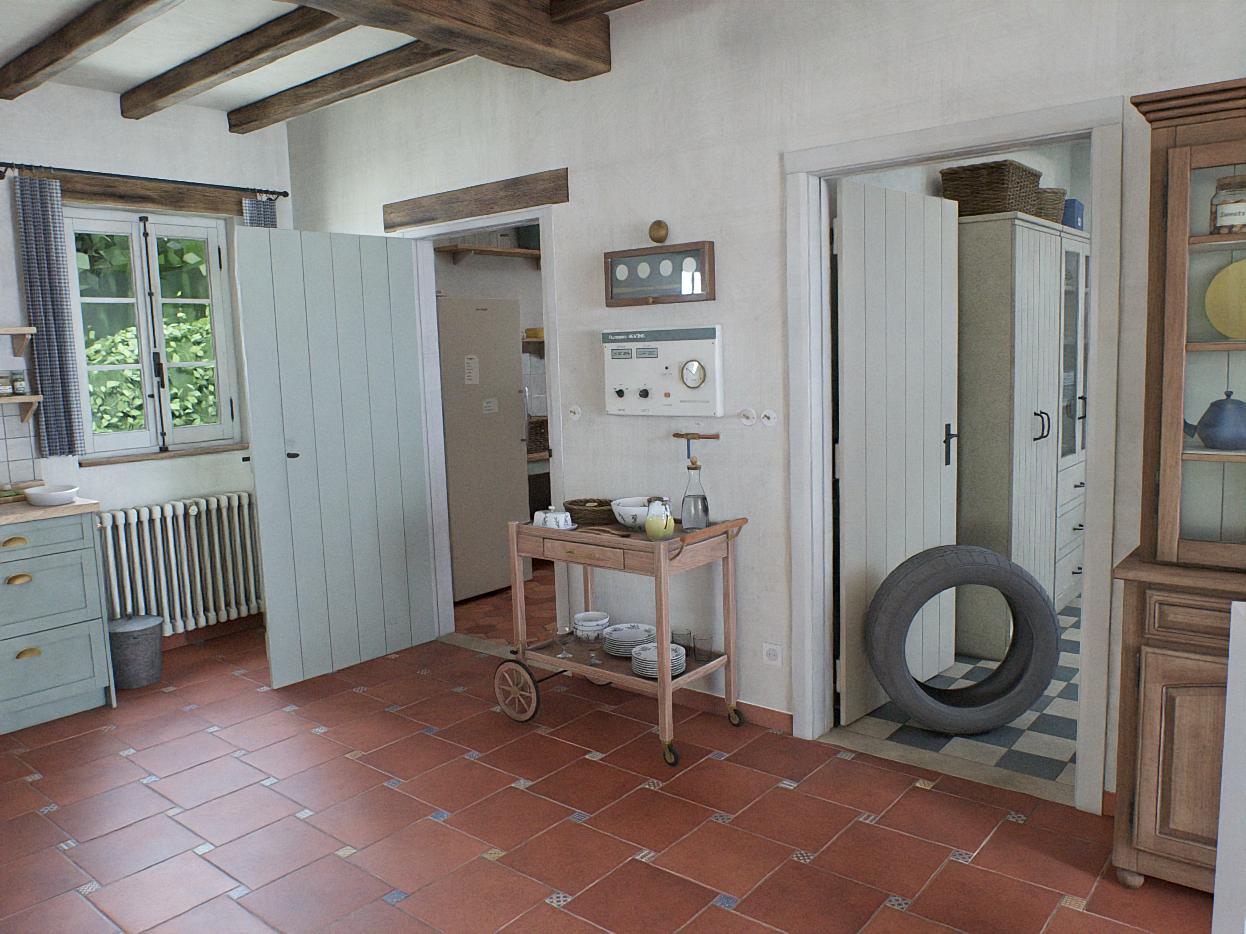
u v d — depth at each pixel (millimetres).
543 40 3423
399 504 4632
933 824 2839
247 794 3187
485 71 4169
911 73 2970
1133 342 2657
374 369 4482
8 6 3343
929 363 3861
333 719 3835
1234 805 1704
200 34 3744
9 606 3703
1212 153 2189
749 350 3471
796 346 3328
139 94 4377
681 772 3258
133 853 2813
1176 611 2297
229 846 2843
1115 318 2665
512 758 3415
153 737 3697
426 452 4796
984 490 4192
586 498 3915
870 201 3469
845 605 3518
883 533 3682
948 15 2875
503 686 3779
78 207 4493
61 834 2937
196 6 3444
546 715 3810
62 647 3864
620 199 3771
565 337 4046
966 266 4128
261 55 3699
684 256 3548
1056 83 2704
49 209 4207
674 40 3520
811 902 2465
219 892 2594
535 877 2630
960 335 4181
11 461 4221
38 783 3305
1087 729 2842
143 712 3967
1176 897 2409
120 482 4612
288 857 2772
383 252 4483
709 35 3422
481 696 4044
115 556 4550
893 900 2458
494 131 4176
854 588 3555
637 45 3631
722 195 3467
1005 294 4036
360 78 4185
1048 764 3204
